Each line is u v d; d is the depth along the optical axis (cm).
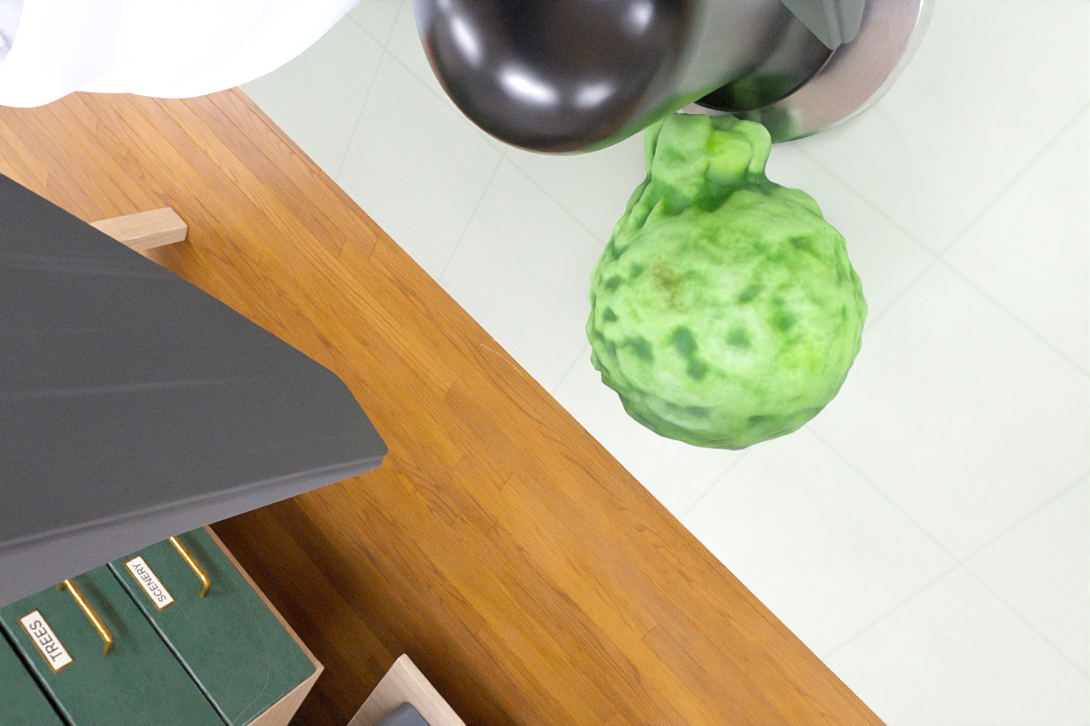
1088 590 17.5
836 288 15.2
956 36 15.9
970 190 16.5
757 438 16.1
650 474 23.2
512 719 169.7
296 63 26.6
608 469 135.2
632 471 23.6
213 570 122.3
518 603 157.9
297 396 9.0
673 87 10.4
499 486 151.3
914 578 19.6
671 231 15.5
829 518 20.5
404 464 165.4
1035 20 15.1
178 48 17.5
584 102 10.2
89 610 107.3
